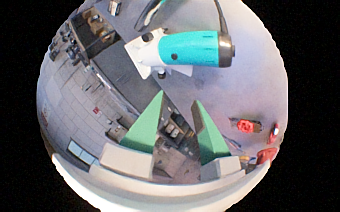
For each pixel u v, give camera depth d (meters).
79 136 1.288
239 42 0.101
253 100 0.155
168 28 0.174
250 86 0.143
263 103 0.131
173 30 0.172
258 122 0.153
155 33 0.146
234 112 0.234
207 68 0.200
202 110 0.068
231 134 0.324
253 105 0.163
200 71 0.221
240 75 0.148
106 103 1.694
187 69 0.244
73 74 1.193
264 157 0.153
